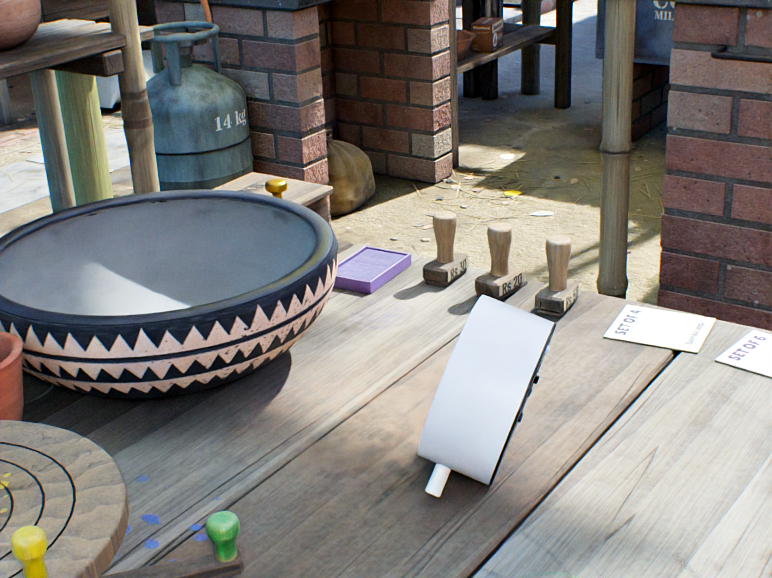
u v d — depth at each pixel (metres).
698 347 0.889
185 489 0.741
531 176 3.767
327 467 0.758
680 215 2.232
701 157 2.161
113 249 0.992
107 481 0.579
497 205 3.515
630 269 3.018
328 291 0.860
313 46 3.057
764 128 2.073
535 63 4.700
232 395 0.855
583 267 3.044
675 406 0.811
